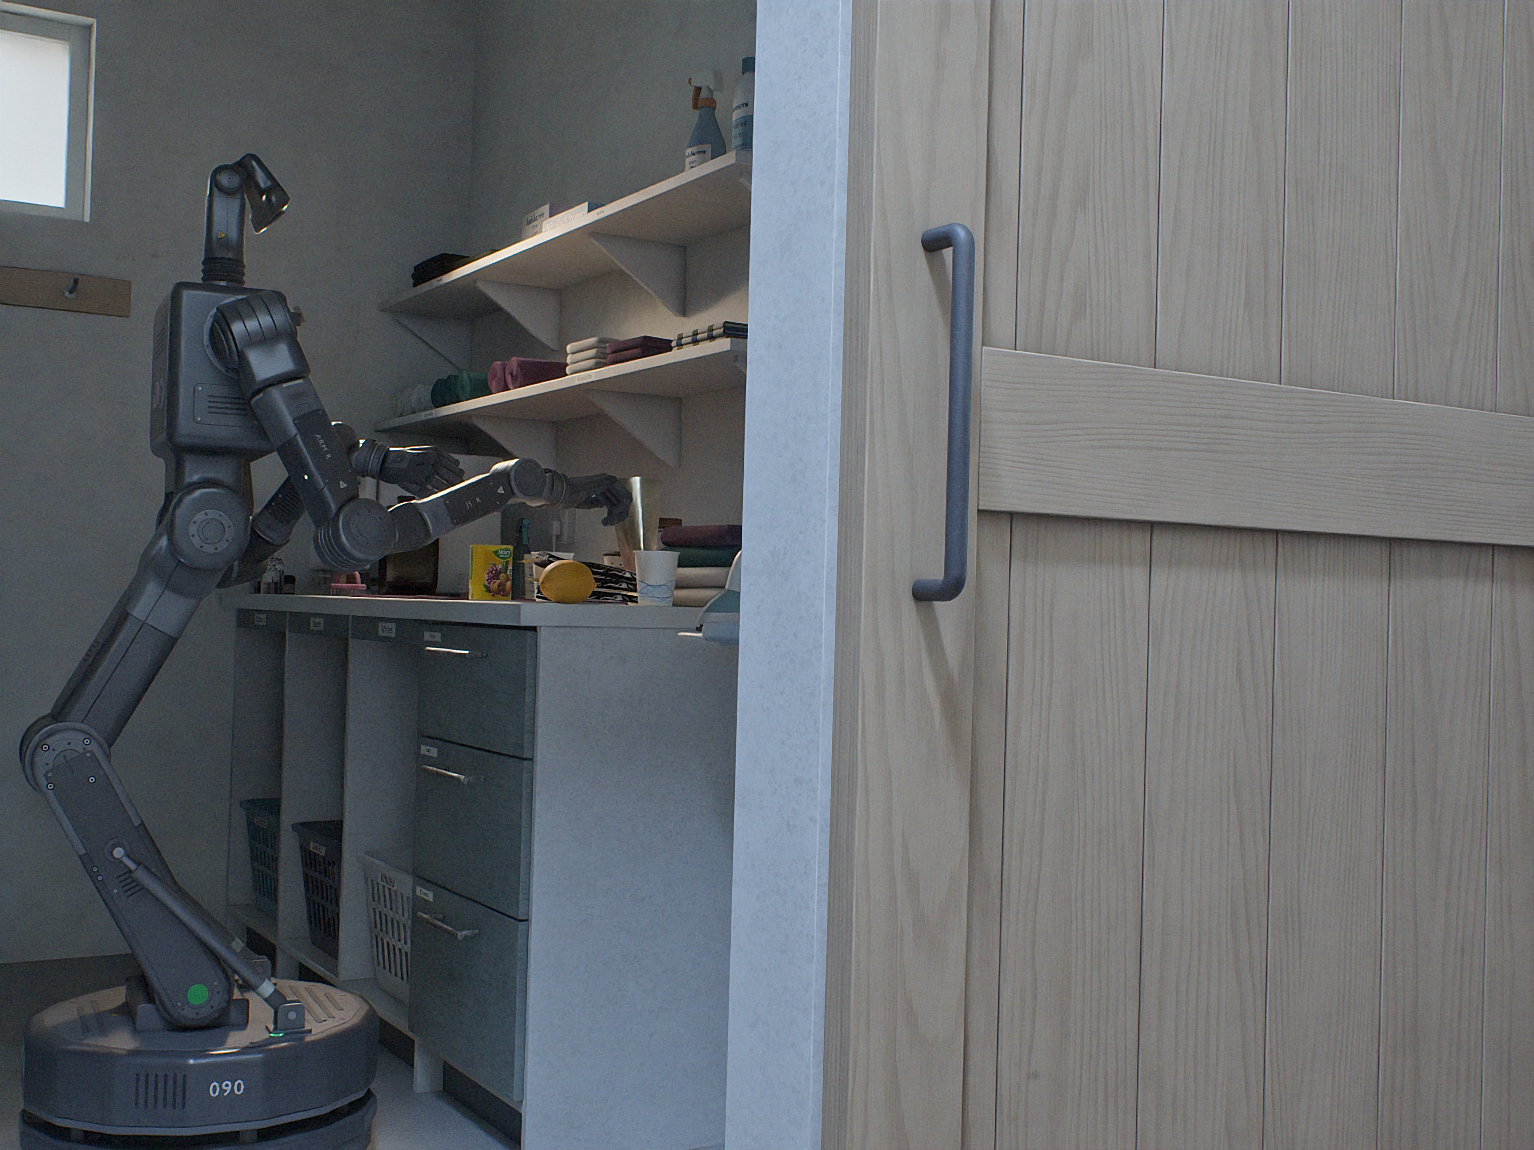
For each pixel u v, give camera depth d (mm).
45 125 4232
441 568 4078
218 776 4347
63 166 4254
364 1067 2615
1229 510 1377
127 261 4232
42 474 4131
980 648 1262
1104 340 1324
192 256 4313
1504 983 1577
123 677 2512
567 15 4169
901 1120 1210
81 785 2449
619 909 2769
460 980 2895
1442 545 1532
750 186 2971
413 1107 3025
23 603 4110
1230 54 1394
